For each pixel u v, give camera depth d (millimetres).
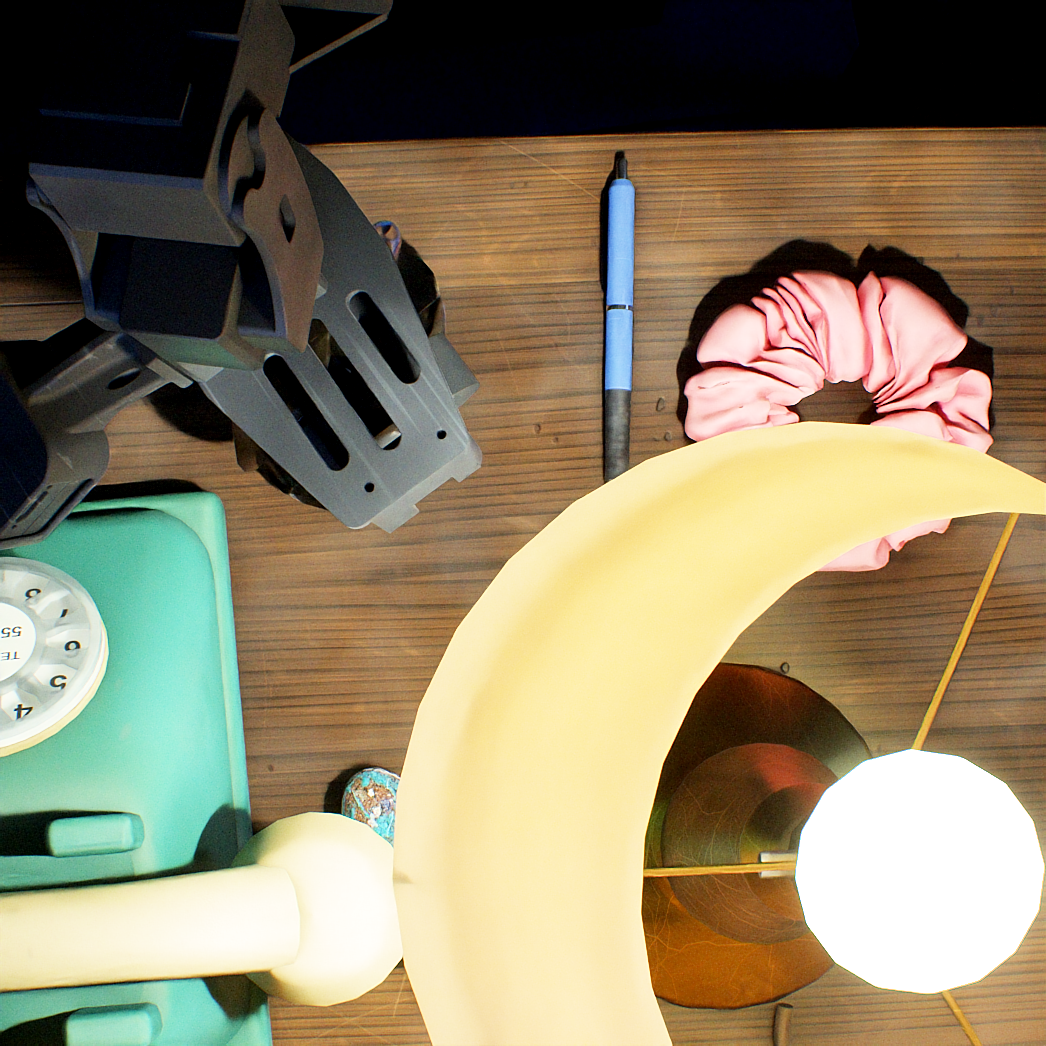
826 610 772
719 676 756
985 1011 757
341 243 581
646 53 1347
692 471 506
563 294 781
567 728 419
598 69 1344
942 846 415
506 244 783
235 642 745
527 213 785
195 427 769
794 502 427
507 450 773
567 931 399
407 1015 746
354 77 1335
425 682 761
